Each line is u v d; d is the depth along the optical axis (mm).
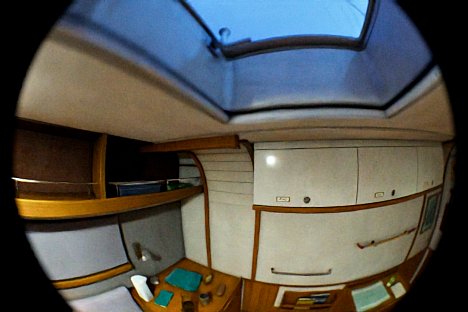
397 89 136
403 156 348
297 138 597
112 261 467
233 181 1044
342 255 643
